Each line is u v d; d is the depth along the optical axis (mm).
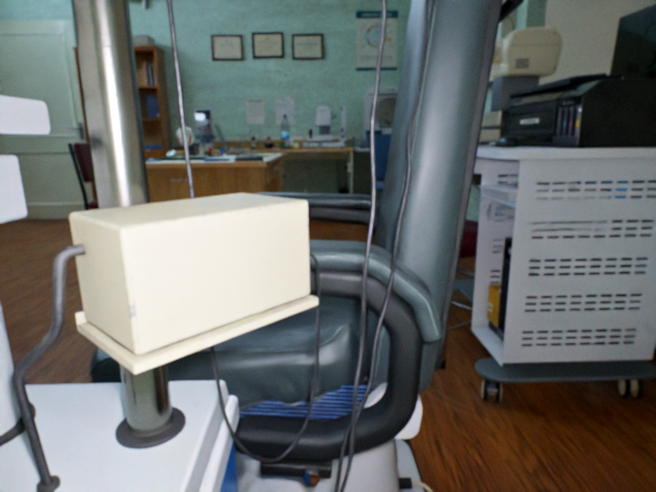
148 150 4848
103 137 329
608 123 1224
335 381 703
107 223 265
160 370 385
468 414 1445
